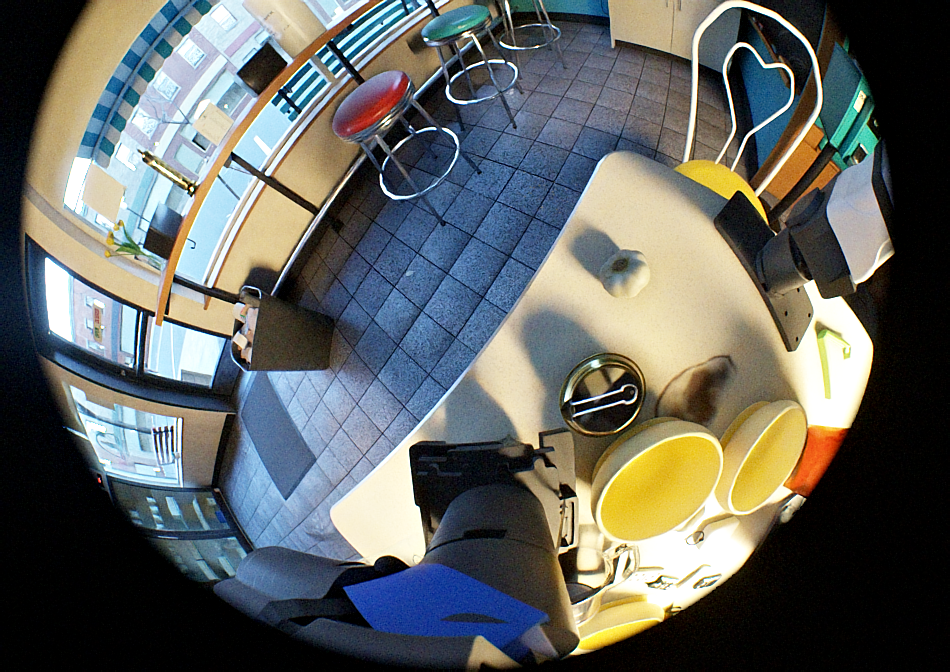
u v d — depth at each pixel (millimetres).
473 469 104
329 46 999
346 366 1138
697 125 892
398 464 211
